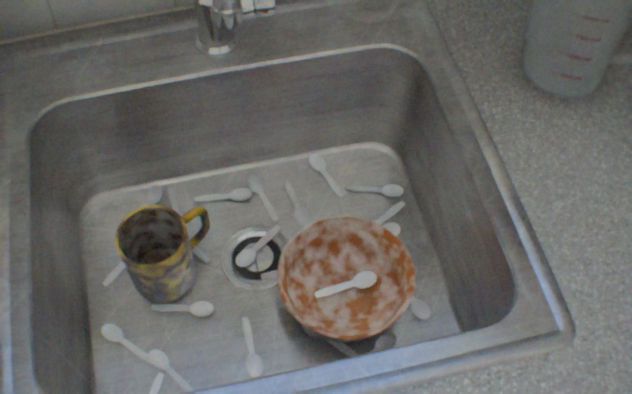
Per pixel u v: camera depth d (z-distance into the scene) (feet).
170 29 2.900
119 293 2.877
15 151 2.562
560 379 2.099
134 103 2.797
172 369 2.688
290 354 2.738
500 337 2.169
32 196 2.493
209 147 3.088
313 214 3.085
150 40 2.869
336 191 3.139
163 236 2.899
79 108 2.748
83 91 2.720
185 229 2.675
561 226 2.396
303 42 2.858
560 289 2.265
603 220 2.409
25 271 2.291
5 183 2.479
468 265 2.657
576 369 2.116
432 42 2.861
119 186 3.144
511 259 2.318
